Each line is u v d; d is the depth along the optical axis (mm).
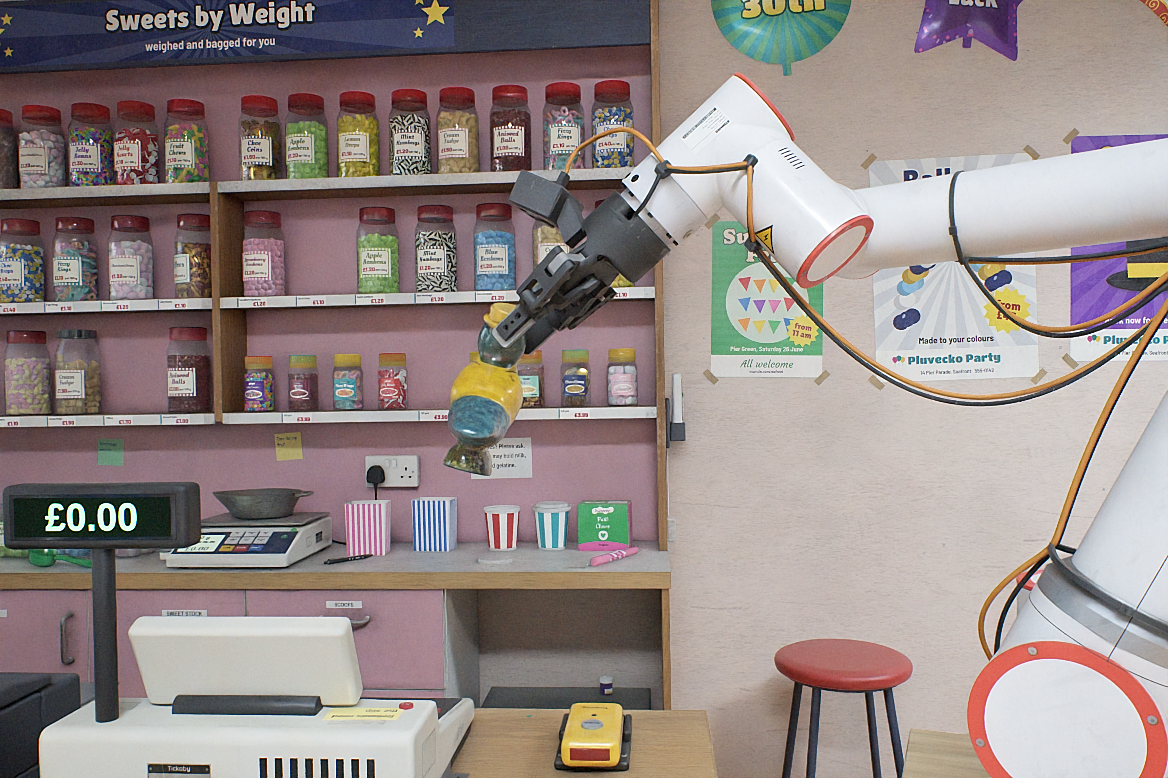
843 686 2120
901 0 2474
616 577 2122
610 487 2539
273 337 2606
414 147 2437
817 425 2504
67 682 987
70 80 2642
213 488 2625
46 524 859
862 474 2497
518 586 2140
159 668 886
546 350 2548
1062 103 2445
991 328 2465
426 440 2577
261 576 2186
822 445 2504
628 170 2366
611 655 2555
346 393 2455
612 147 2391
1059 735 603
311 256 2595
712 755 1017
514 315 843
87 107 2510
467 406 819
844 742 2510
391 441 2584
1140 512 593
